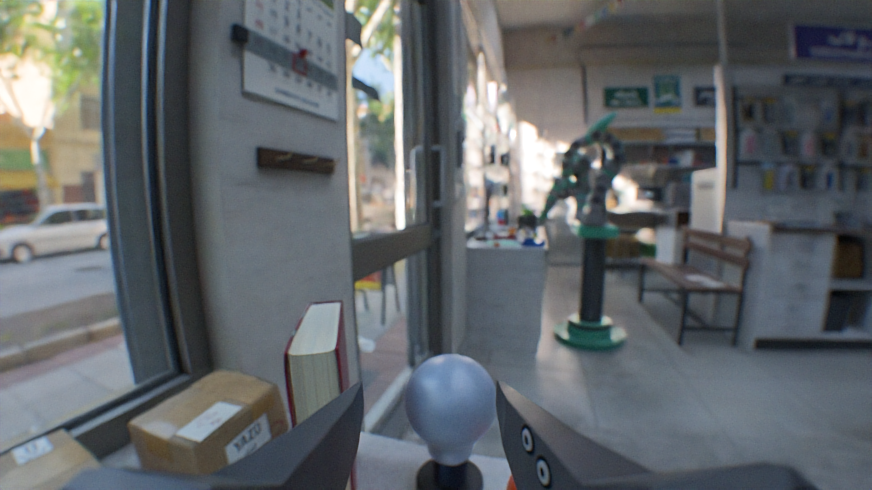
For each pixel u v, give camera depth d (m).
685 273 2.502
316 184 0.749
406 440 1.468
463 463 0.344
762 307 1.918
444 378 0.316
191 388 0.421
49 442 0.268
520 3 4.524
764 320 1.921
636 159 4.971
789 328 1.863
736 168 2.318
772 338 1.925
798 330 1.828
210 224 0.524
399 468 0.406
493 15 4.106
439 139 1.945
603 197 2.124
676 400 1.588
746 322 2.073
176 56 0.476
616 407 1.604
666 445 1.277
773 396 1.464
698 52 4.408
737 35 4.158
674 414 1.477
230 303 0.533
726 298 2.374
